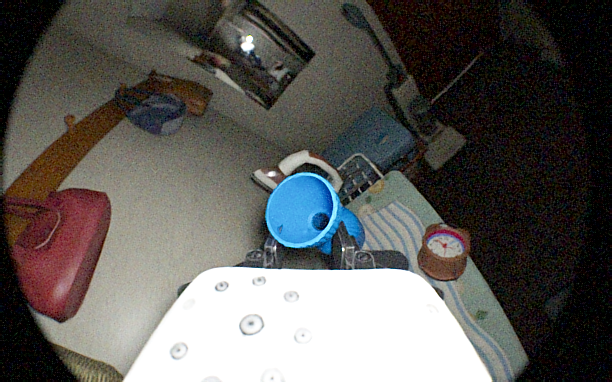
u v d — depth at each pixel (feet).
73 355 0.221
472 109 3.055
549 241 1.369
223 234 1.394
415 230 1.073
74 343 0.310
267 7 1.882
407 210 1.164
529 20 1.450
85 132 0.876
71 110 0.870
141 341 0.542
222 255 1.256
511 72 2.331
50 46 0.794
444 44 2.769
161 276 0.850
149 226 0.987
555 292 1.025
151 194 1.137
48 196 0.452
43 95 0.665
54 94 0.761
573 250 0.992
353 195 2.891
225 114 2.909
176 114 1.453
